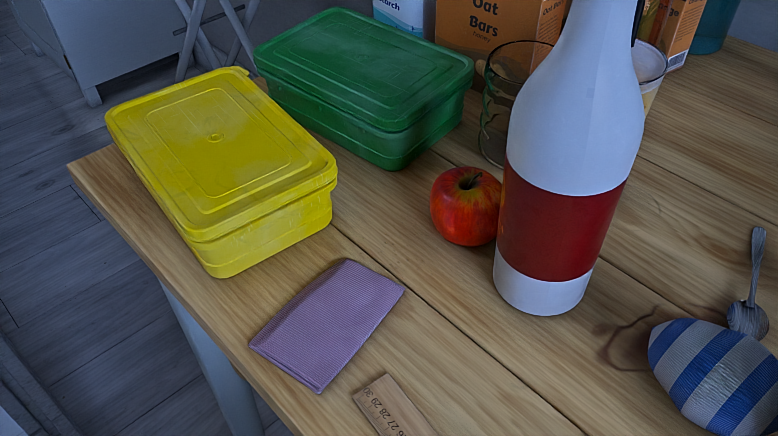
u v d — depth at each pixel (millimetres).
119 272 1513
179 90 601
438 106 599
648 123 661
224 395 898
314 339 471
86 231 1612
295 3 1533
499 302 501
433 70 615
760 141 637
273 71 631
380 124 565
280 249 539
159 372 1318
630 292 506
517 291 478
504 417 432
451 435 424
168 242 554
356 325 479
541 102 371
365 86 598
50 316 1426
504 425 428
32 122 1945
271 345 469
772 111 671
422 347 473
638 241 544
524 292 473
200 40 1368
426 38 743
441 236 553
